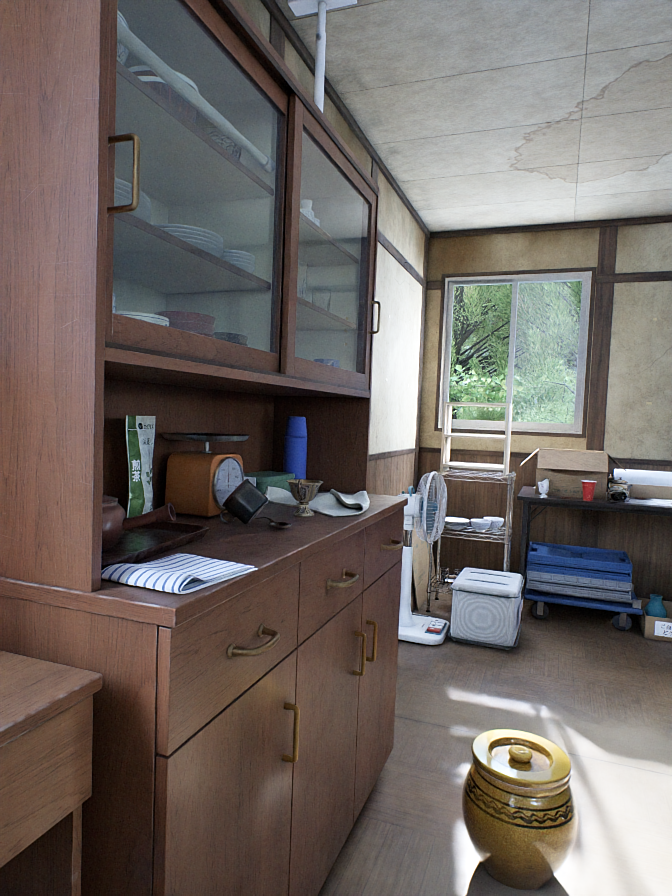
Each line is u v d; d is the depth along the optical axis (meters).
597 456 3.478
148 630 0.790
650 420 3.829
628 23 1.974
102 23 0.782
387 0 1.909
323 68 1.903
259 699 1.037
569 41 2.078
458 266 4.208
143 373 1.088
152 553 1.027
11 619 0.875
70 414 0.821
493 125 2.686
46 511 0.843
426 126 2.718
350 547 1.458
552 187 3.362
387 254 3.345
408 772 1.984
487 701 2.510
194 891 0.872
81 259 0.804
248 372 1.198
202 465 1.427
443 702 2.487
